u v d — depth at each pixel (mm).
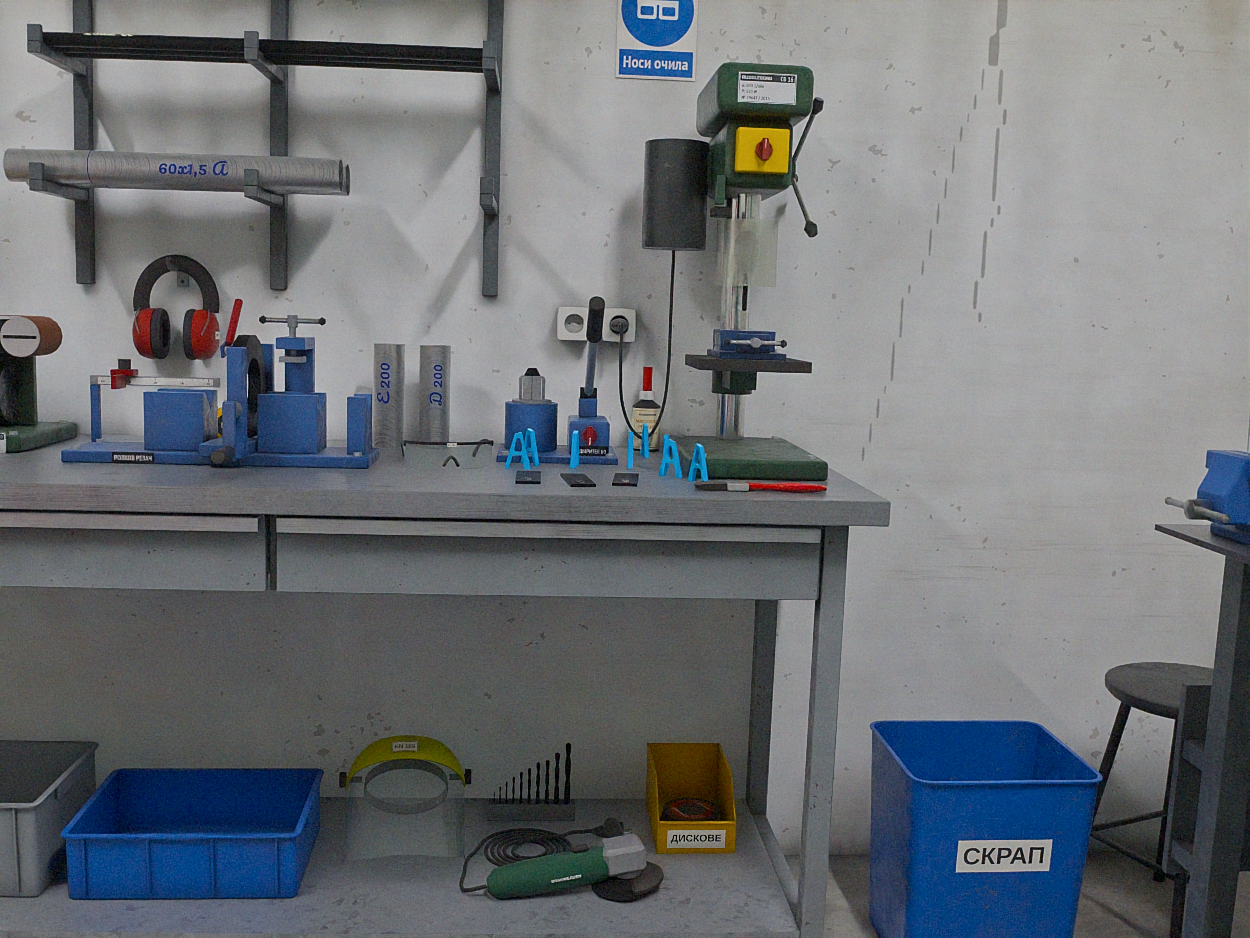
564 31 2313
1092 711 2585
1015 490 2505
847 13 2349
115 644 2407
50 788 1996
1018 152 2411
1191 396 2507
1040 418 2488
